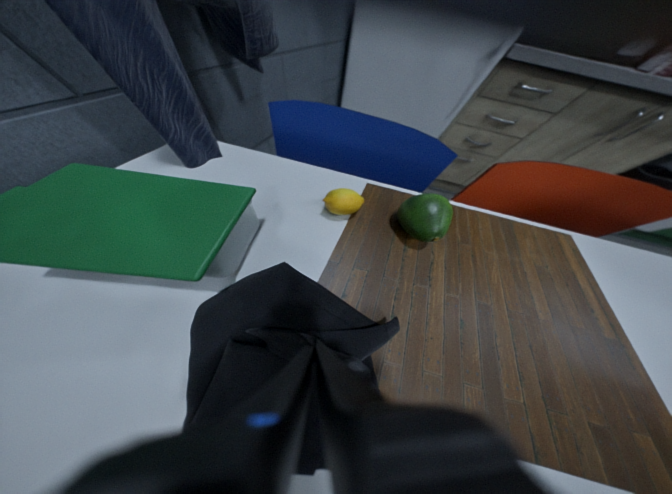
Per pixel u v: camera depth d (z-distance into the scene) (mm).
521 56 672
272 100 511
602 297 226
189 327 151
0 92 169
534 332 188
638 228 1302
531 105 817
